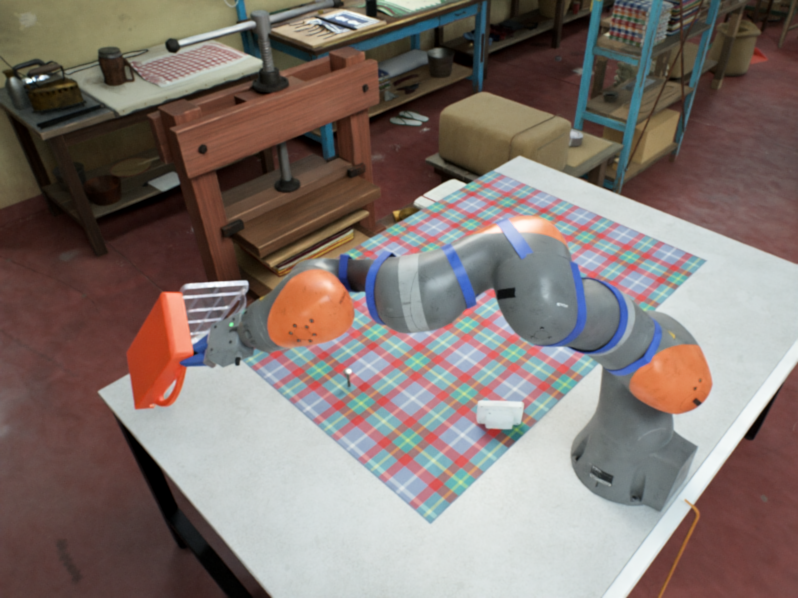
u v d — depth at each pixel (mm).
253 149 2137
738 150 4494
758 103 5103
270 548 1397
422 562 1368
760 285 2077
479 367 1808
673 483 1395
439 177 4261
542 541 1401
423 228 2360
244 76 3704
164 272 3490
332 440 1619
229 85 3726
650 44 3354
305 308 1067
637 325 1158
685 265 2164
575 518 1443
